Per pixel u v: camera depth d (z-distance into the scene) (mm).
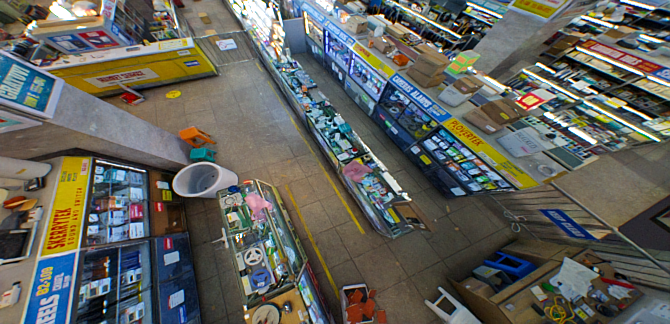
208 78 4509
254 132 3599
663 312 1503
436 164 2666
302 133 3604
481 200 2913
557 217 2111
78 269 1378
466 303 2202
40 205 1490
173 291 1922
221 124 3699
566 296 1666
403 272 2368
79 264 1397
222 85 4371
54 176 1637
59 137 1645
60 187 1604
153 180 2475
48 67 3204
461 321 1806
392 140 3545
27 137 1537
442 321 2104
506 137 1831
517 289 1720
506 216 2773
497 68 3803
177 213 2577
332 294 2233
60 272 1316
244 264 1609
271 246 1701
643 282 1809
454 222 2721
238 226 1818
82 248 1459
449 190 2704
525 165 1777
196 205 2799
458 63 2474
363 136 3587
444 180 2689
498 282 2164
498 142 1924
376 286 2283
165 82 4199
